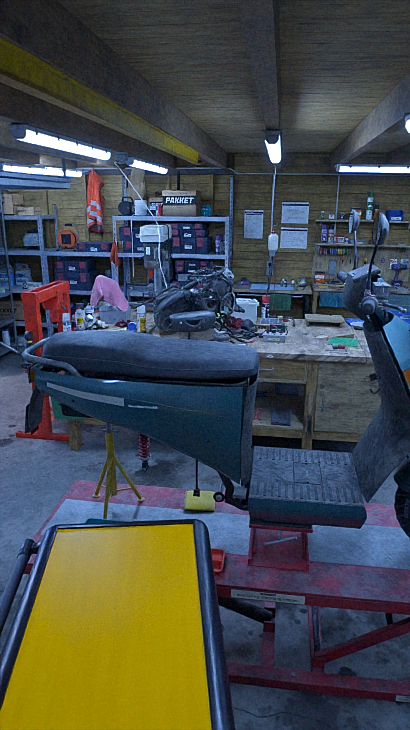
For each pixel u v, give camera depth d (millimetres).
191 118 3267
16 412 4423
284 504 1739
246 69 2034
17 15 1135
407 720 1787
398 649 2086
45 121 2544
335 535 2029
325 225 5535
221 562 1852
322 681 1895
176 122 2874
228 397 1673
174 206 5399
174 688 856
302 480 1861
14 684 857
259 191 5657
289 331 3825
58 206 6063
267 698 1874
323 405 3342
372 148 4891
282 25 1513
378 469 1702
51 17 1300
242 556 1906
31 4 1194
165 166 5174
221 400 1674
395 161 4905
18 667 890
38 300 3599
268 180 5607
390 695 1849
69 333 1843
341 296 5422
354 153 3674
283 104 2762
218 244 5512
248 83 2278
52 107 2610
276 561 1871
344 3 1331
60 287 3954
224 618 2247
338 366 3281
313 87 2338
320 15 1424
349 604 1716
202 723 797
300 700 1866
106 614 1013
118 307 4110
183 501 2256
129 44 1713
